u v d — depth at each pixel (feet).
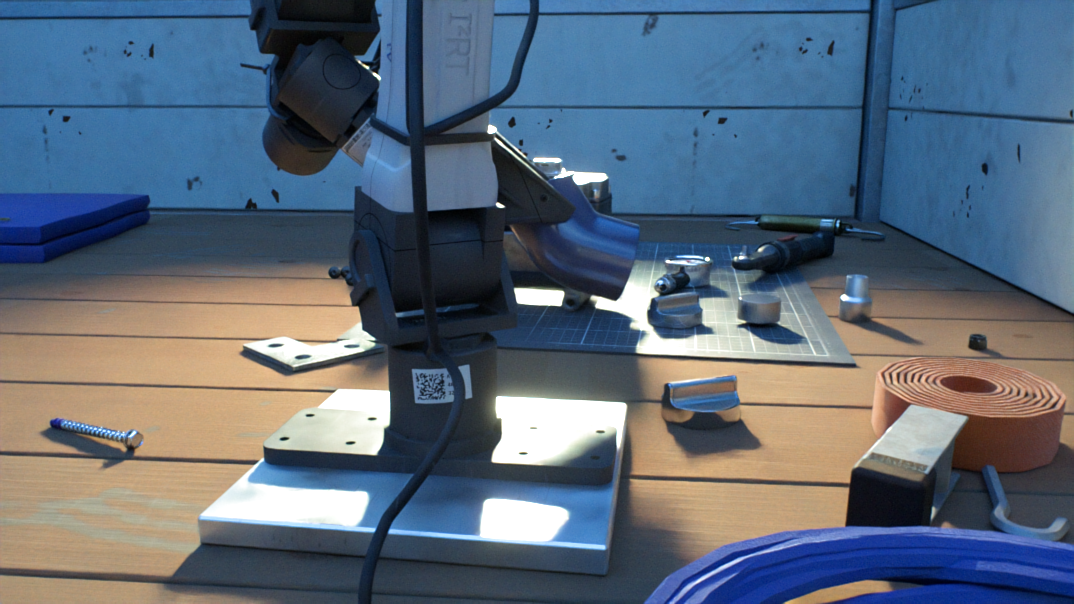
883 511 1.516
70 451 1.940
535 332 2.848
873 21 5.113
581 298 3.122
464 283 1.724
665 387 2.107
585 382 2.393
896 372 2.050
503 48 5.360
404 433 1.711
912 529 1.317
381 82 1.677
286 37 2.115
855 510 1.543
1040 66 3.310
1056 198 3.174
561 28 5.306
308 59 2.049
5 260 4.019
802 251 3.876
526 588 1.408
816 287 3.538
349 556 1.504
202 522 1.529
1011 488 1.760
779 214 5.411
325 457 1.716
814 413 2.164
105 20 5.545
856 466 1.540
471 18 1.562
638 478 1.819
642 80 5.324
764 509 1.671
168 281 3.646
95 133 5.697
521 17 5.315
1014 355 2.632
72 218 4.306
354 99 2.075
